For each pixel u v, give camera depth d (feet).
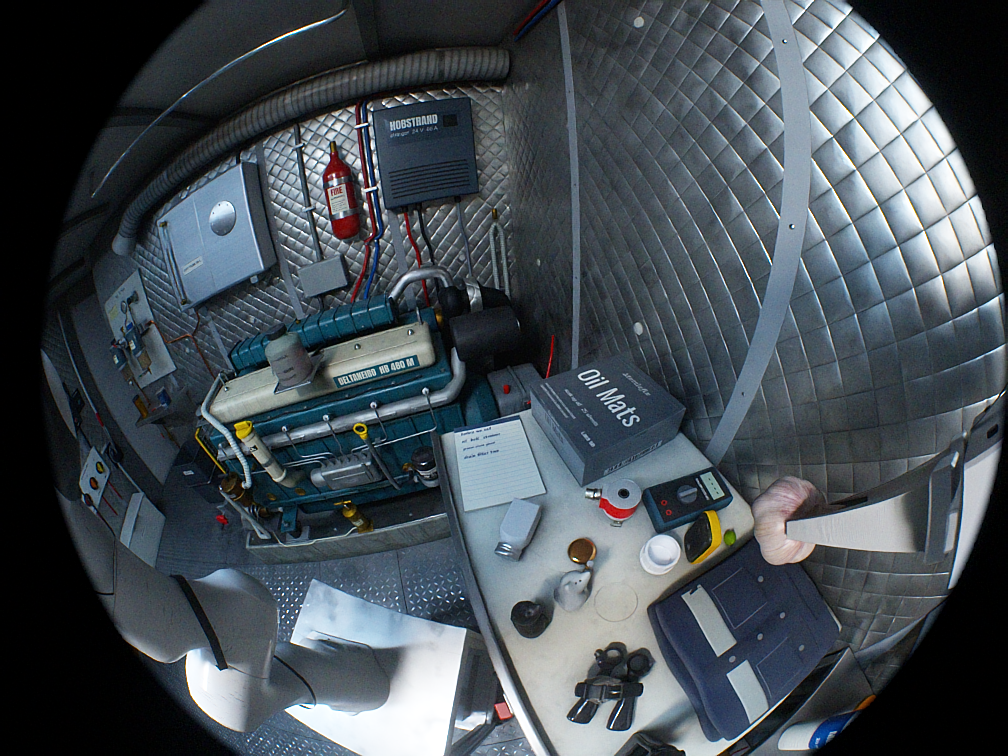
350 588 3.190
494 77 2.772
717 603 0.830
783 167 0.782
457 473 1.836
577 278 3.004
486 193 4.058
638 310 2.220
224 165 2.133
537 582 1.237
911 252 0.331
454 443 2.049
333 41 1.475
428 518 3.684
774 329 1.137
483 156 3.725
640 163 1.644
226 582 0.489
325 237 3.513
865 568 0.505
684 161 1.312
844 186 0.536
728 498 1.355
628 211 1.956
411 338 3.201
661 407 1.775
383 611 1.414
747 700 0.369
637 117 1.462
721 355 1.537
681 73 0.974
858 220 0.539
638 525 1.438
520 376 4.218
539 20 1.693
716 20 0.531
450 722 0.799
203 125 1.317
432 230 4.089
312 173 2.937
